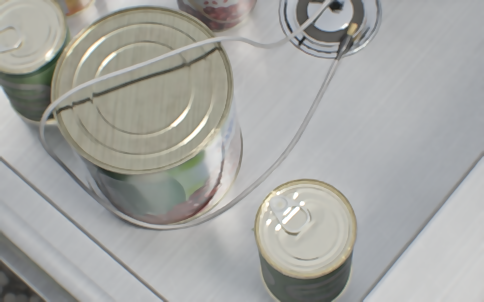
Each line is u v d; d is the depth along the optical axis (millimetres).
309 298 947
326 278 901
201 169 928
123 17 938
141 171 895
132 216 1001
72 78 922
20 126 1052
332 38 1066
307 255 890
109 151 900
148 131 904
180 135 901
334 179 1021
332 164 1026
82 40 933
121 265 774
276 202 903
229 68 916
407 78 1050
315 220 900
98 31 935
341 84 1051
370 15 1071
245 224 1011
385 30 1067
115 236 1013
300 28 1053
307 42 1065
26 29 966
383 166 1023
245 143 1036
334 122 1039
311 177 1023
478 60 1053
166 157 896
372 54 1059
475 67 1050
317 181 906
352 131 1035
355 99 1045
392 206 1010
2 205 791
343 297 986
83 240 780
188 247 1007
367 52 1060
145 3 1088
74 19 1086
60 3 1061
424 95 1044
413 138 1030
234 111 942
